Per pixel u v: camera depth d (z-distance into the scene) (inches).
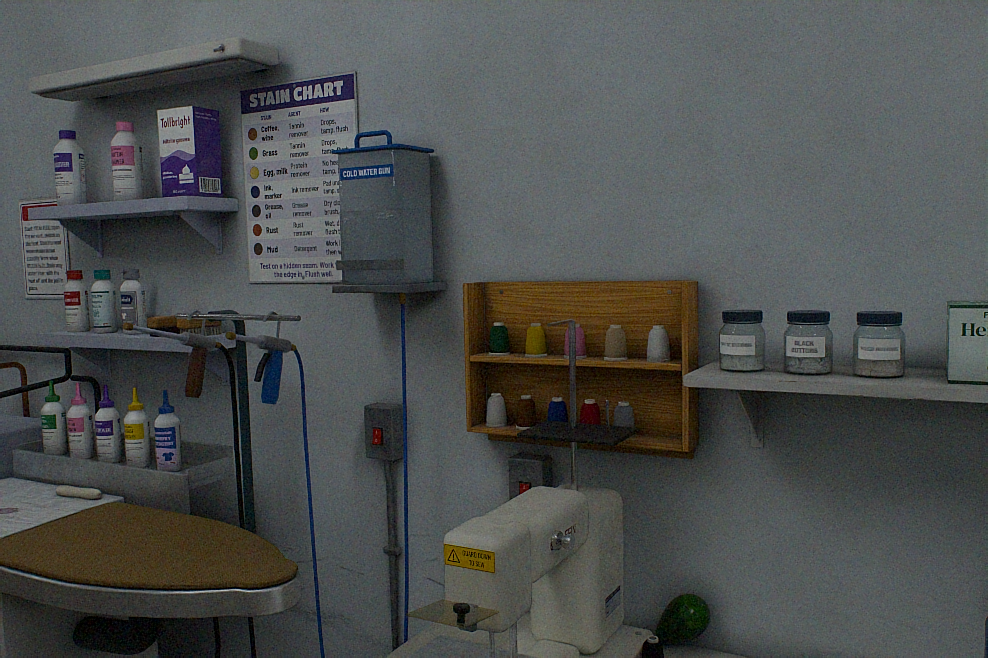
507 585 45.37
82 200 85.75
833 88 53.94
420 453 71.95
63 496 76.48
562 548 50.96
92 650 69.79
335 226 73.96
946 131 51.14
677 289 59.49
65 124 90.48
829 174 54.50
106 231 88.83
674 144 59.16
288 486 79.59
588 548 54.78
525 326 65.52
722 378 51.07
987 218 50.51
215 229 80.67
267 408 80.00
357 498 75.70
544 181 64.18
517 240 65.72
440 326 69.84
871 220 53.55
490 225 66.75
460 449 69.97
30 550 62.25
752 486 58.65
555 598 56.13
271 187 77.10
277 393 66.29
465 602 46.02
